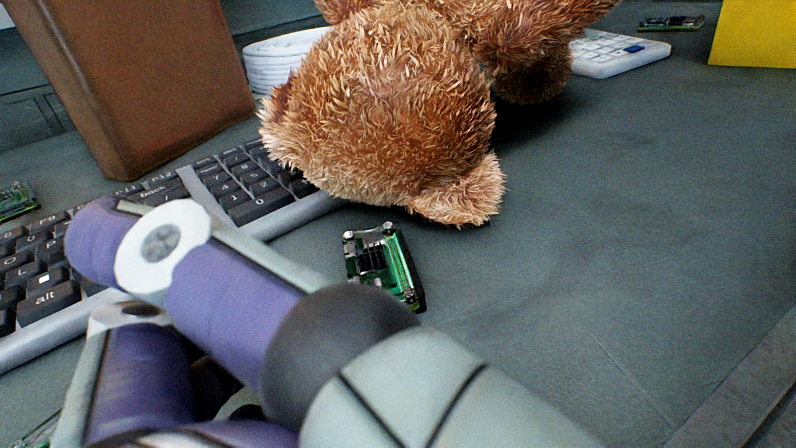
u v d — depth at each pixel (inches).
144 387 2.17
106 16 13.40
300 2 26.12
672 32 20.06
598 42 18.34
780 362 5.84
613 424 5.53
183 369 2.63
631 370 6.12
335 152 8.51
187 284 2.30
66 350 8.36
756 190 9.12
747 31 14.54
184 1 15.66
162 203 11.17
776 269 7.24
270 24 25.68
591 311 7.12
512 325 7.14
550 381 6.18
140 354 2.50
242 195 10.98
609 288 7.48
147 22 14.56
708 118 12.23
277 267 2.26
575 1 9.00
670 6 24.53
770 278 7.10
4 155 20.59
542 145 12.47
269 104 10.29
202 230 2.51
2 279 9.66
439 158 8.57
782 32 13.97
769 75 14.09
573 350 6.55
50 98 21.42
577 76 17.01
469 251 8.94
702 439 5.19
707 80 14.57
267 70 19.97
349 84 8.12
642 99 14.10
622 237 8.54
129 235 2.67
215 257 2.36
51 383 7.69
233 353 2.09
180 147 16.45
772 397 5.47
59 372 7.89
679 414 5.51
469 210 8.97
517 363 6.51
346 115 8.16
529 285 7.84
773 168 9.69
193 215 2.60
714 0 41.05
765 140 10.75
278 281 2.18
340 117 8.20
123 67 14.06
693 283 7.27
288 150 9.65
